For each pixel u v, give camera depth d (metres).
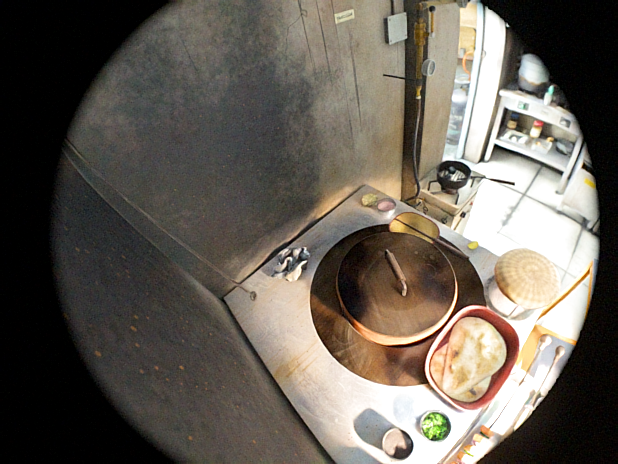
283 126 0.786
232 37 0.551
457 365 0.639
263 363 0.860
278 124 0.770
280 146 0.818
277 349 0.801
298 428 0.627
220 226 0.822
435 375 0.649
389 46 0.890
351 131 1.003
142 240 0.625
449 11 0.827
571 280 1.512
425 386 0.646
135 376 0.254
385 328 0.680
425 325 0.662
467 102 2.100
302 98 0.776
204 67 0.549
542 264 0.621
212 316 0.736
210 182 0.720
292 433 0.560
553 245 1.720
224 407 0.390
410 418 0.603
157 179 0.612
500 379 0.583
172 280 0.635
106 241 0.422
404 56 0.972
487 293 0.766
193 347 0.463
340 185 1.138
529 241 1.795
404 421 0.602
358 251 0.862
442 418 0.566
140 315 0.367
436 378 0.644
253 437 0.389
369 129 1.071
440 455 0.526
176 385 0.319
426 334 0.662
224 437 0.318
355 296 0.756
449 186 1.287
